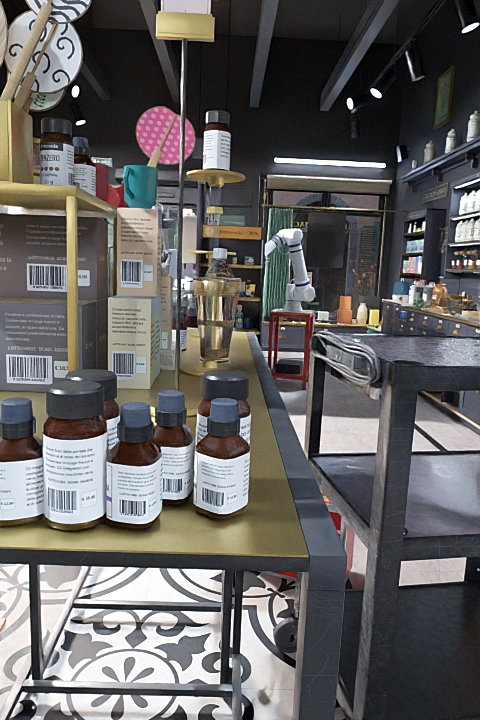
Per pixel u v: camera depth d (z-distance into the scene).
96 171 0.806
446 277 6.026
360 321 8.524
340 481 1.510
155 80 8.284
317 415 1.700
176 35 0.606
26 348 0.727
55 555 0.341
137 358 0.776
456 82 6.383
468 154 5.739
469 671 1.462
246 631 1.888
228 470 0.379
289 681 1.664
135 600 2.036
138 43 8.191
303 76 8.323
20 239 0.786
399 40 8.135
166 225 1.579
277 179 8.535
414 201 7.713
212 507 0.385
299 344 8.377
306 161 8.499
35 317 0.720
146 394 0.753
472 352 1.392
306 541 0.362
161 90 8.309
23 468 0.359
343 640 1.569
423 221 7.282
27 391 0.737
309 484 0.459
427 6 7.059
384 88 5.634
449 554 1.199
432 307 5.452
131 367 0.778
